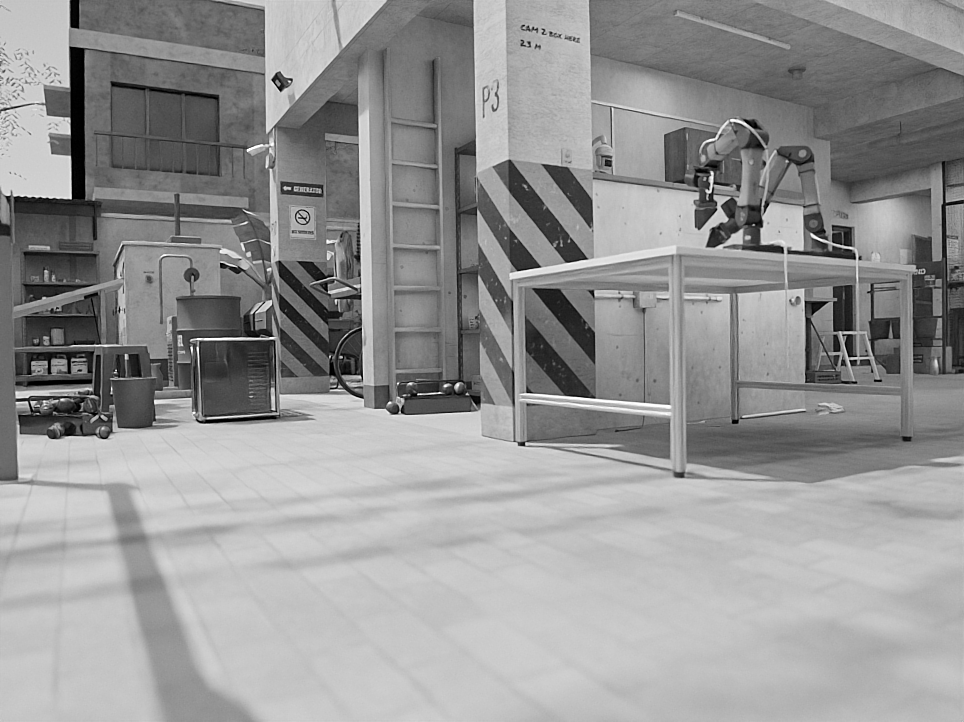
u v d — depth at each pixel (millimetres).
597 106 5737
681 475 2219
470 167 5184
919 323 7802
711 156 2641
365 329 4953
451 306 5122
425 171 5012
